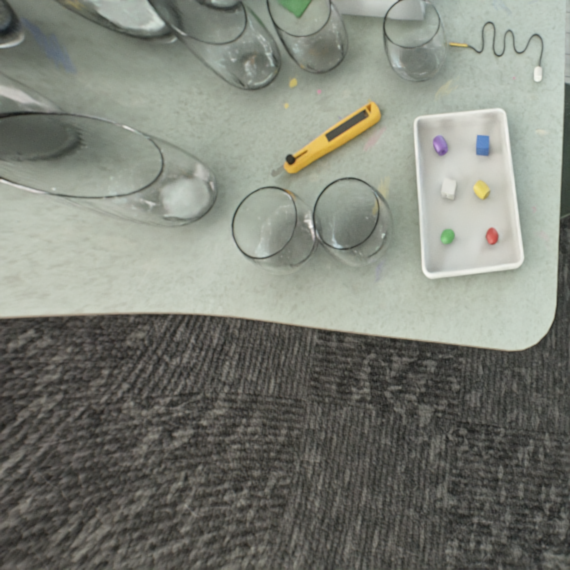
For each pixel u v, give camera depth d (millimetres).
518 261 459
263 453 1018
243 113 510
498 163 496
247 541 976
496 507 999
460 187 486
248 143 499
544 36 554
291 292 451
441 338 442
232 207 476
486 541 978
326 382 1068
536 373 1089
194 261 458
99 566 987
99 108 500
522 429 1050
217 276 453
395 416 1051
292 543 972
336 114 513
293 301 448
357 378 1073
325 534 975
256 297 448
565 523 993
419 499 999
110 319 1105
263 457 1016
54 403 1061
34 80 503
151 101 507
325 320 444
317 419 1043
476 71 535
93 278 451
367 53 540
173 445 1028
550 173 498
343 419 1045
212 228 468
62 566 992
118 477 1019
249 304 446
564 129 805
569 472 1025
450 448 1034
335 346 1094
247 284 452
